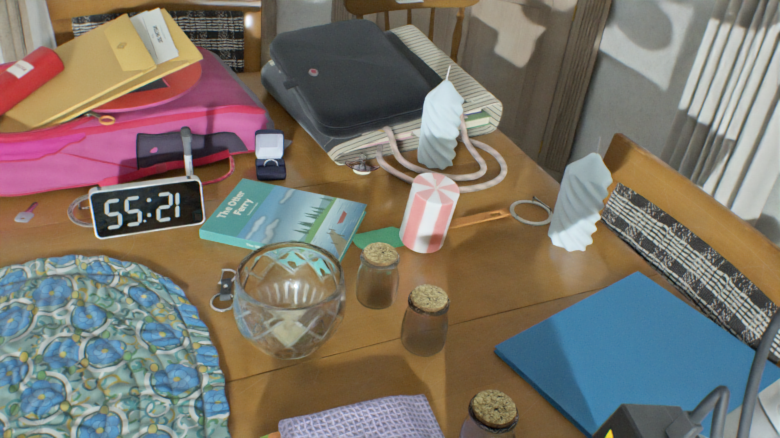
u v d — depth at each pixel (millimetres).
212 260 970
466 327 910
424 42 1483
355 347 860
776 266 936
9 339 808
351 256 1008
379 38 1373
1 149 1008
